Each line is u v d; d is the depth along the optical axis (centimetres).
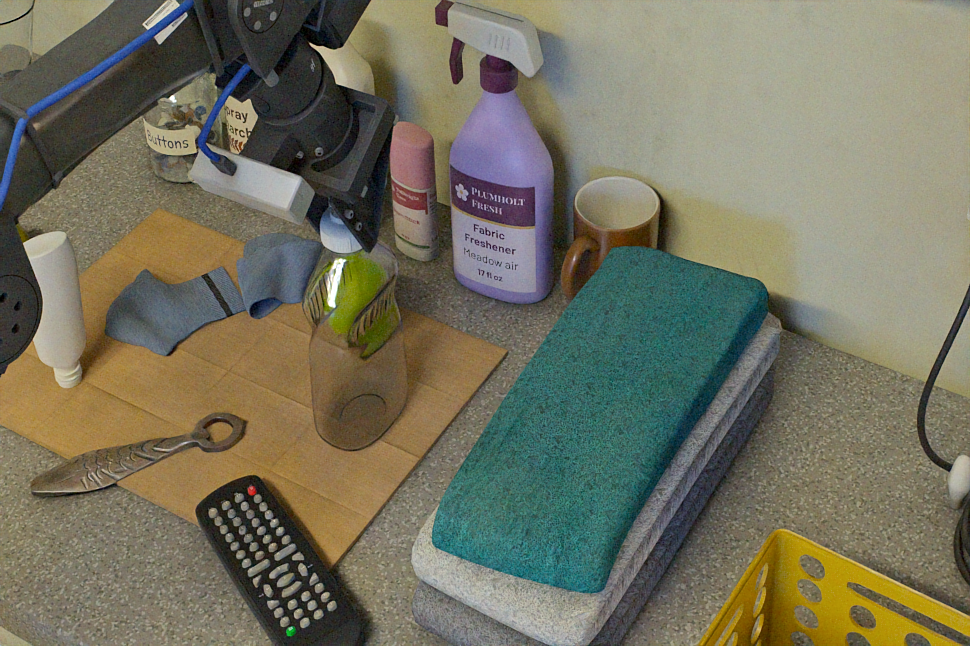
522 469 115.5
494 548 110.4
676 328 126.6
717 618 105.0
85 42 98.6
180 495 131.3
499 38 135.0
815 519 127.9
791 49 131.7
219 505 127.9
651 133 144.0
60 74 96.7
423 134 147.9
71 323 137.9
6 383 142.1
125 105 99.1
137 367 143.2
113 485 133.0
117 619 122.4
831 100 132.1
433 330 145.7
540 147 141.1
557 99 148.0
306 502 130.3
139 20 99.4
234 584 124.7
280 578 122.0
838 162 134.8
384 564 125.7
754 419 134.2
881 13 125.6
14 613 124.6
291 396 139.7
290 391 140.2
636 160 146.6
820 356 142.3
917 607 106.4
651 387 121.5
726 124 139.1
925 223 133.1
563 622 110.6
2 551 127.9
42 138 95.0
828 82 131.4
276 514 126.8
